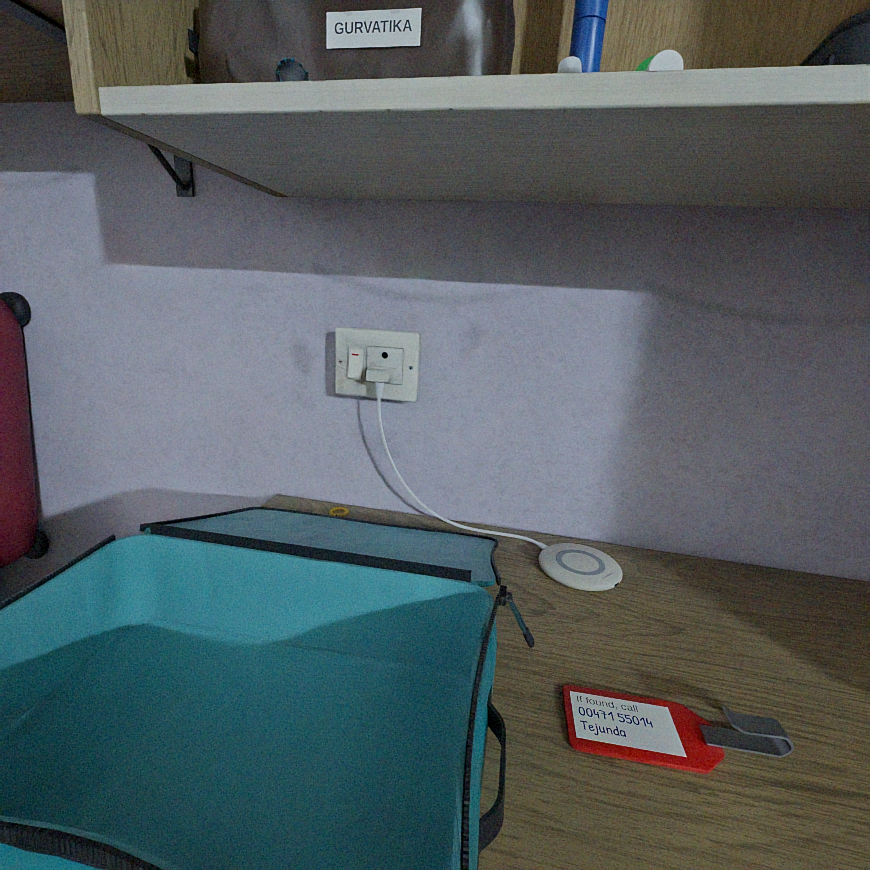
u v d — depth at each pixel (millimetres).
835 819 279
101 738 298
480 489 631
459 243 559
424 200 555
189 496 734
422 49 336
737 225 497
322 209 582
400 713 328
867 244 478
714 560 567
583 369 565
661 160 357
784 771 307
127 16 345
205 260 631
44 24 419
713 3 450
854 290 490
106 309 682
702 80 257
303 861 240
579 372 567
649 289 529
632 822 271
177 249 635
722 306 518
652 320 536
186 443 711
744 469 555
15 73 536
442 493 644
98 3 323
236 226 610
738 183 406
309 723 317
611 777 297
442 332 589
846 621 466
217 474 713
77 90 328
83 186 641
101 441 743
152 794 267
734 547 580
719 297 517
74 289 684
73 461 765
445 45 333
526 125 303
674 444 565
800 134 291
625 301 537
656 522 593
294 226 595
